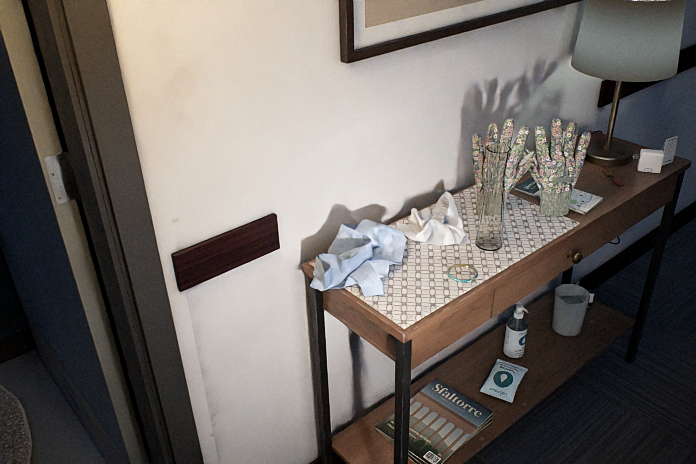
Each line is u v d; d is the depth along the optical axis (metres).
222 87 1.204
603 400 2.161
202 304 1.374
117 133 1.089
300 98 1.331
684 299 2.619
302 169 1.410
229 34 1.171
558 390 2.207
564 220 1.620
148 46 1.082
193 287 1.340
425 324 1.301
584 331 2.183
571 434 2.041
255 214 1.373
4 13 1.066
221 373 1.489
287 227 1.447
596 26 1.694
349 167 1.501
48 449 2.055
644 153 1.821
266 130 1.307
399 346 1.307
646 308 2.175
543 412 2.124
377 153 1.544
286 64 1.276
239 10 1.165
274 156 1.346
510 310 2.303
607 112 2.205
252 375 1.560
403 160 1.615
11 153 1.393
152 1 1.057
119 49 1.053
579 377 2.257
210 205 1.289
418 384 1.994
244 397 1.572
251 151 1.303
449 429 1.817
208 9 1.126
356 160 1.507
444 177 1.751
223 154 1.262
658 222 2.913
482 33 1.623
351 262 1.368
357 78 1.411
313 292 1.516
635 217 1.826
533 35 1.765
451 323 1.393
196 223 1.284
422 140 1.633
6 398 2.240
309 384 1.717
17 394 2.272
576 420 2.090
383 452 1.773
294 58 1.283
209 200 1.283
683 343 2.391
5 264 2.281
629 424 2.068
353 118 1.449
